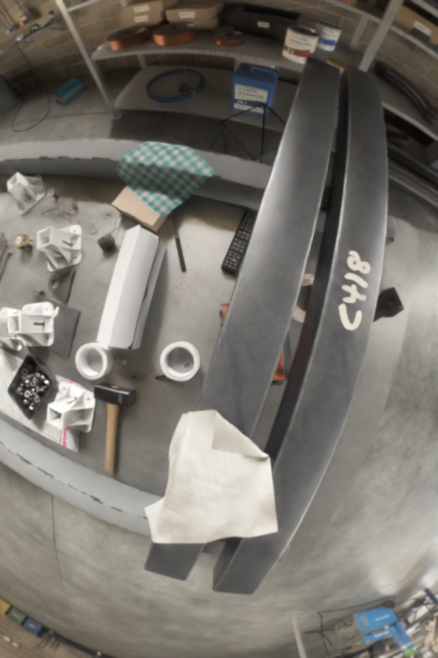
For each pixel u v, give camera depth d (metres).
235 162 0.549
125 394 0.605
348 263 0.437
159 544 0.418
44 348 0.655
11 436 0.587
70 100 1.613
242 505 0.435
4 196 0.678
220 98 1.457
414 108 0.856
